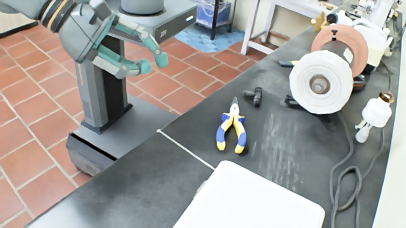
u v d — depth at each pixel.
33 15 0.322
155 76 2.089
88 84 1.062
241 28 3.001
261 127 0.560
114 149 1.162
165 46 2.492
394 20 1.575
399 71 0.907
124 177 0.426
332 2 2.121
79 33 0.345
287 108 0.622
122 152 1.156
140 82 2.005
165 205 0.398
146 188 0.417
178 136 0.512
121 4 0.842
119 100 1.282
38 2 0.317
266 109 0.609
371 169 0.500
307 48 0.910
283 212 0.250
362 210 0.422
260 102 0.627
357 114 0.643
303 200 0.262
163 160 0.464
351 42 0.591
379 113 0.486
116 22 0.381
